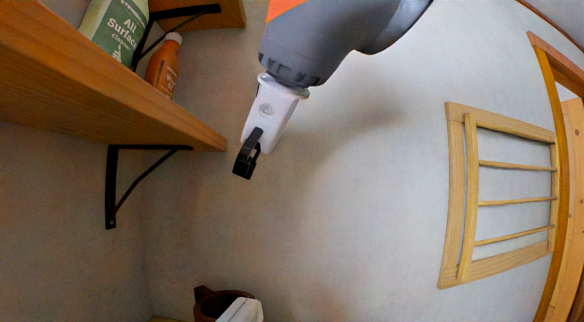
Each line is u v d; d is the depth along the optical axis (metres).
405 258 0.434
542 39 0.539
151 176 0.405
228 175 0.419
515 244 0.465
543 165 0.497
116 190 0.318
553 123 0.521
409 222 0.440
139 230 0.384
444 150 0.460
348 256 0.425
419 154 0.453
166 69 0.273
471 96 0.481
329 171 0.434
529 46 0.545
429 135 0.459
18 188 0.127
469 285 0.444
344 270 0.422
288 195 0.425
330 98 0.445
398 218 0.439
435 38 0.486
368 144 0.444
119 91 0.106
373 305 0.421
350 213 0.432
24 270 0.118
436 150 0.458
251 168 0.304
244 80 0.434
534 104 0.513
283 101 0.232
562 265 0.783
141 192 0.399
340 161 0.437
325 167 0.434
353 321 0.415
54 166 0.182
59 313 0.147
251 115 0.249
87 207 0.244
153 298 0.383
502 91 0.497
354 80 0.453
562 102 0.861
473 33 0.507
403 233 0.438
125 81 0.110
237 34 0.441
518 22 0.554
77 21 0.165
